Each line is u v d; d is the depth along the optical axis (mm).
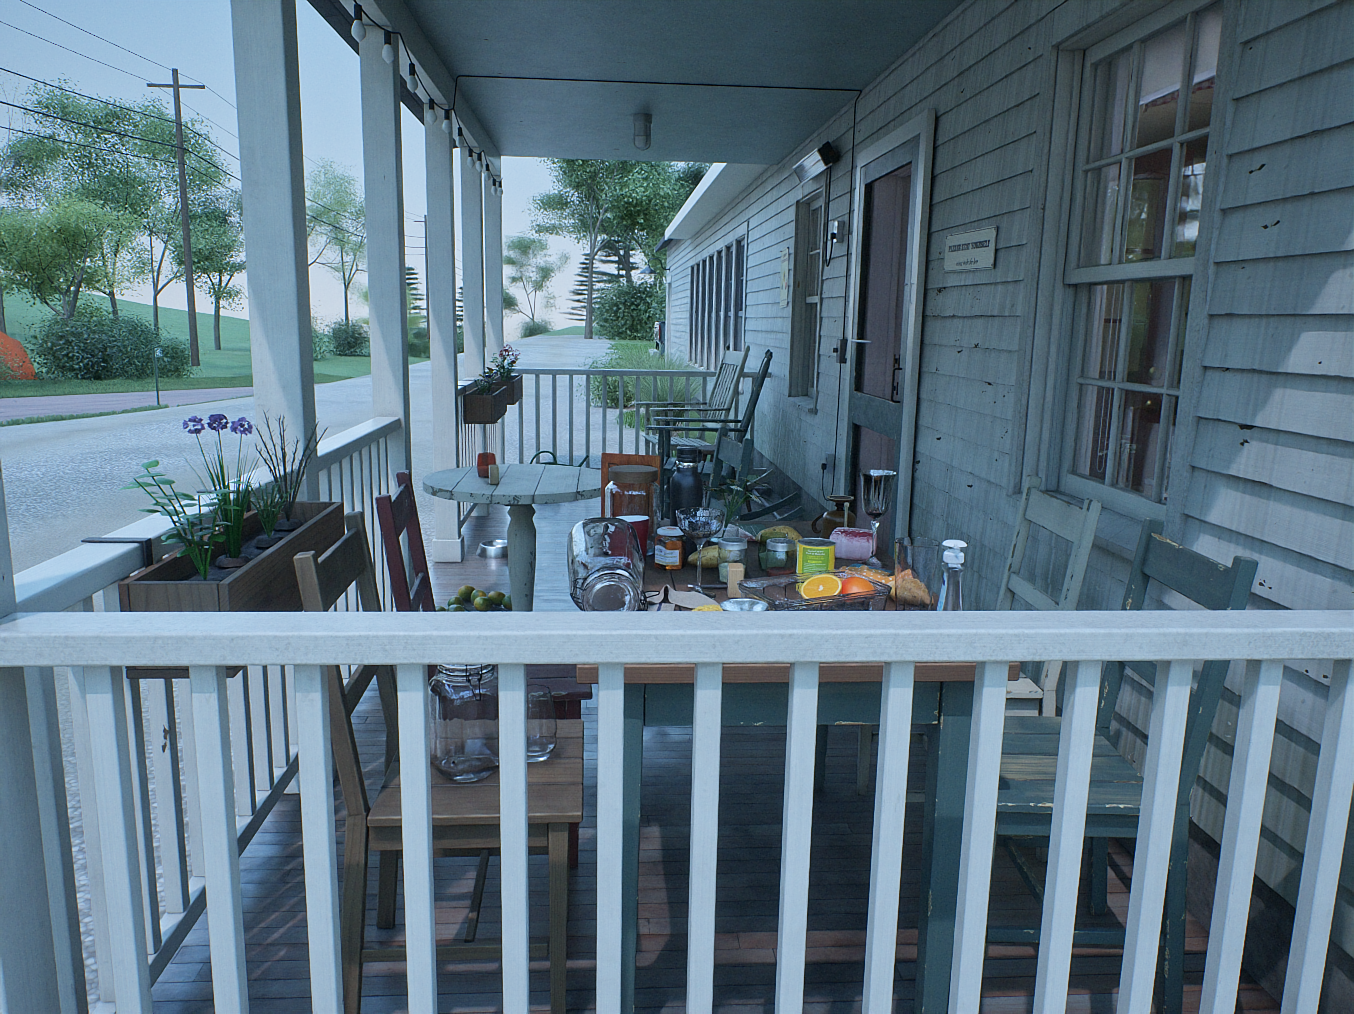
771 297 7737
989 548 3373
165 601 1576
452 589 4723
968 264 3546
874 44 4201
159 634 1208
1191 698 1790
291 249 2436
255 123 2376
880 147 4547
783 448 7193
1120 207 2684
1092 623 1317
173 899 1907
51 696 1449
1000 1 3288
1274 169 1943
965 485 3586
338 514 2237
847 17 3837
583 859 2391
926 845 1747
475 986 1931
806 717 1317
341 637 1223
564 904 1751
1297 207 1883
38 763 1447
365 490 3439
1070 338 3039
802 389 6939
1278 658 1318
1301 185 1861
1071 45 2835
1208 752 2143
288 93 2384
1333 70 1794
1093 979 1988
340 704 1649
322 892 1315
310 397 2578
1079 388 3021
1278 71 1928
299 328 2481
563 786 1798
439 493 3182
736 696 1639
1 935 1260
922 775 2872
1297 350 1873
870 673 1592
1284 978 1912
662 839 2490
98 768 1262
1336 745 1384
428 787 1312
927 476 3995
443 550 5231
